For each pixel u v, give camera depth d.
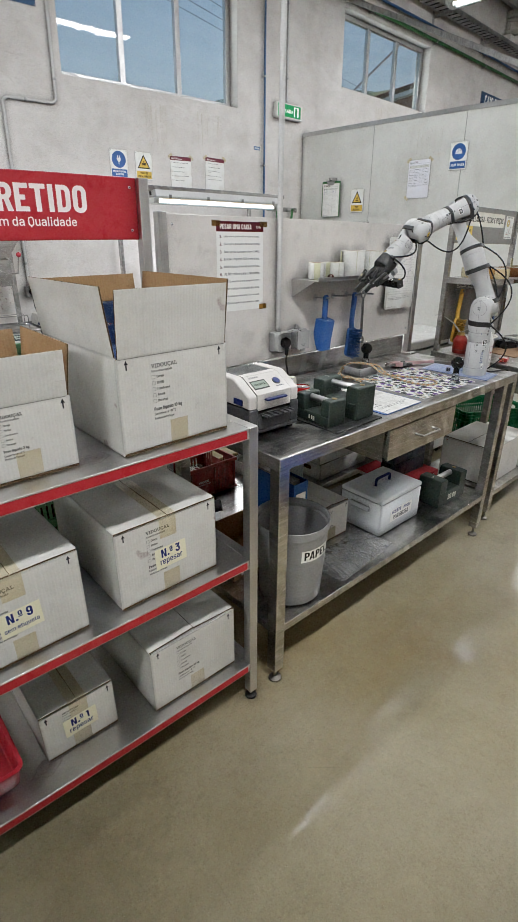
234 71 4.338
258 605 1.739
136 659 1.435
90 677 1.342
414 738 1.533
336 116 5.205
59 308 1.131
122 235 1.398
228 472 2.613
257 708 1.632
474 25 5.928
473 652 1.861
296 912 1.115
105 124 3.741
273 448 1.420
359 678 1.749
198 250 1.641
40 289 1.173
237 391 1.458
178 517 1.263
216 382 1.216
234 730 1.556
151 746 1.500
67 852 1.222
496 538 2.581
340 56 4.997
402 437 1.769
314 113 5.005
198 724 1.574
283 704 1.647
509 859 1.214
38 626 1.087
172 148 4.148
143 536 1.207
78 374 1.173
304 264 1.973
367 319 2.342
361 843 1.254
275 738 1.532
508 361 2.485
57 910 1.107
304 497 1.941
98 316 0.997
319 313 2.114
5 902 1.116
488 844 1.248
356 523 2.217
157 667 1.376
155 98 3.925
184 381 1.151
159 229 1.516
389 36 5.489
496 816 1.313
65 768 1.266
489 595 2.164
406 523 2.250
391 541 2.115
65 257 3.853
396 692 1.694
